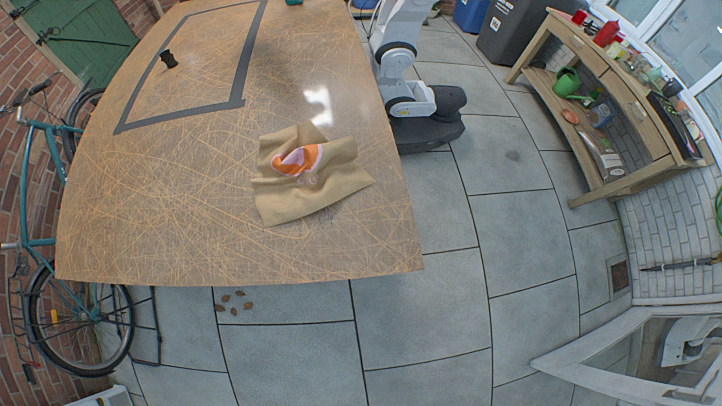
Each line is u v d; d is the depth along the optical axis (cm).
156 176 49.7
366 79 58.9
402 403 92.4
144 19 137.2
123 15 108.8
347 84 58.2
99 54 105.6
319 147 43.1
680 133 47.4
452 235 120.9
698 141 50.8
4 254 51.3
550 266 115.2
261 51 63.5
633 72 65.5
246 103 56.1
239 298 109.6
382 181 49.7
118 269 42.5
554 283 112.1
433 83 154.2
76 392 56.4
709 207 51.5
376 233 46.4
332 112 55.0
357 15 174.6
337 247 45.5
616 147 119.2
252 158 51.0
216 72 60.6
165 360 95.6
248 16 73.1
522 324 105.3
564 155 139.1
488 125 143.6
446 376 97.3
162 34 72.4
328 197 45.1
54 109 81.8
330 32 67.0
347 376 98.1
